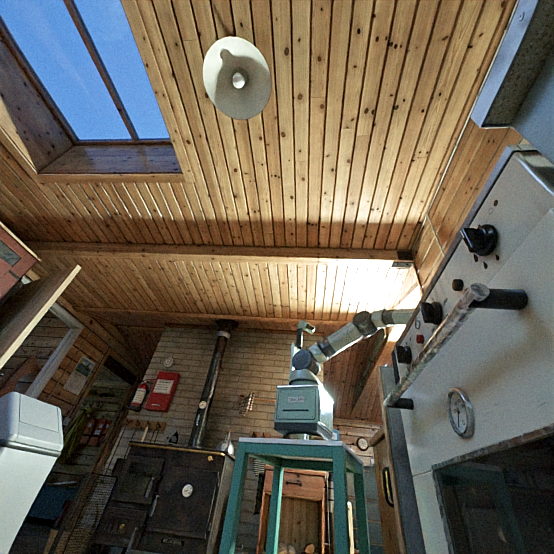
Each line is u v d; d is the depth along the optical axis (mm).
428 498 478
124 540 1870
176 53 1345
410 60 1272
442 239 1648
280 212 2005
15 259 2380
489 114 299
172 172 1841
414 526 587
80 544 1942
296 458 1308
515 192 314
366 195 1825
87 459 4753
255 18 1219
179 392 3171
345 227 2046
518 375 284
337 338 1361
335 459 949
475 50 1225
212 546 1942
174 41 1311
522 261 284
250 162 1734
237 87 1266
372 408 4618
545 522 472
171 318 3528
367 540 1068
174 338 3642
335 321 3028
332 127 1525
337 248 2213
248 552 2018
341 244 2178
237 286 2743
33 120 1910
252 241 2255
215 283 2743
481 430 341
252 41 1280
